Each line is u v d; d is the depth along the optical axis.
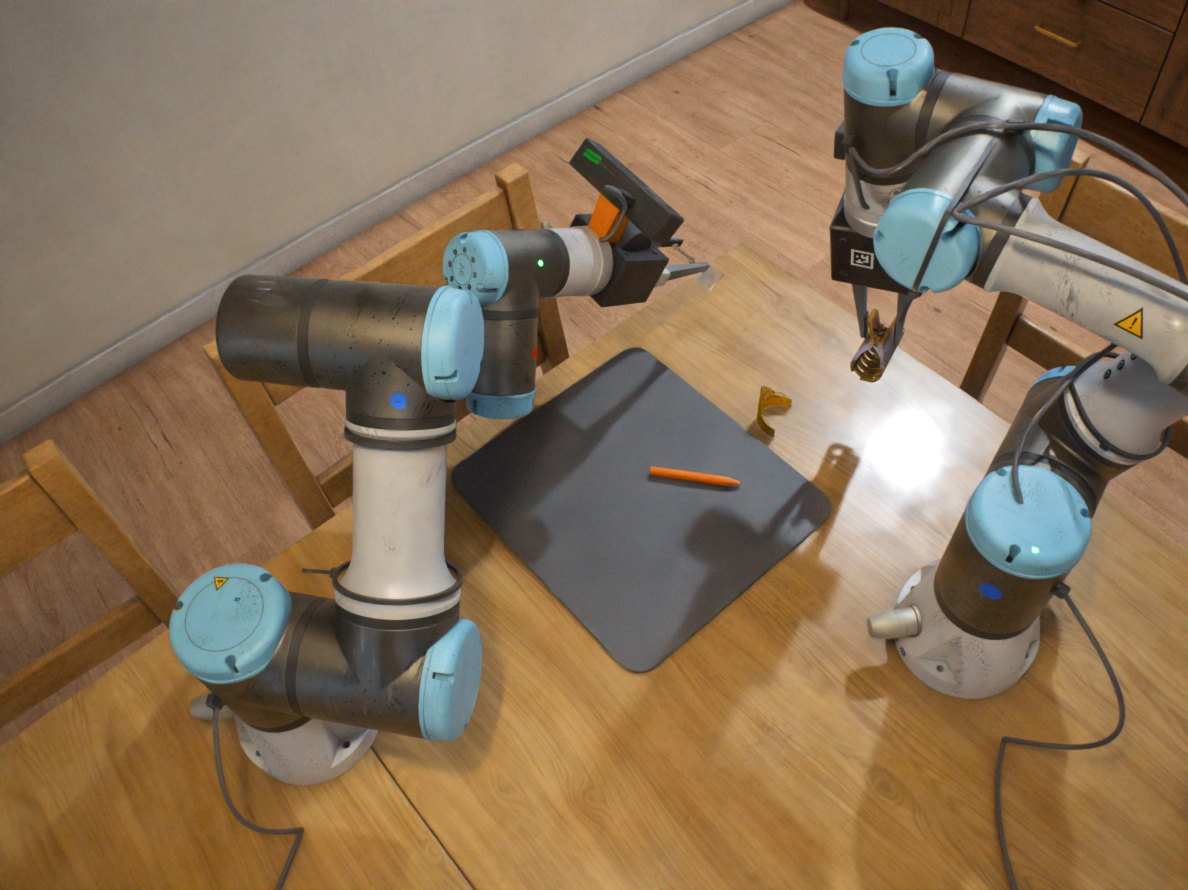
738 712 0.783
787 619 0.832
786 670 0.803
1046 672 0.779
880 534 0.877
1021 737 0.746
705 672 0.808
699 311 1.075
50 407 2.069
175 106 1.861
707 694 0.796
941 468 0.917
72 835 0.755
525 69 2.424
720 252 2.227
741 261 1.121
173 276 2.103
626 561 0.878
